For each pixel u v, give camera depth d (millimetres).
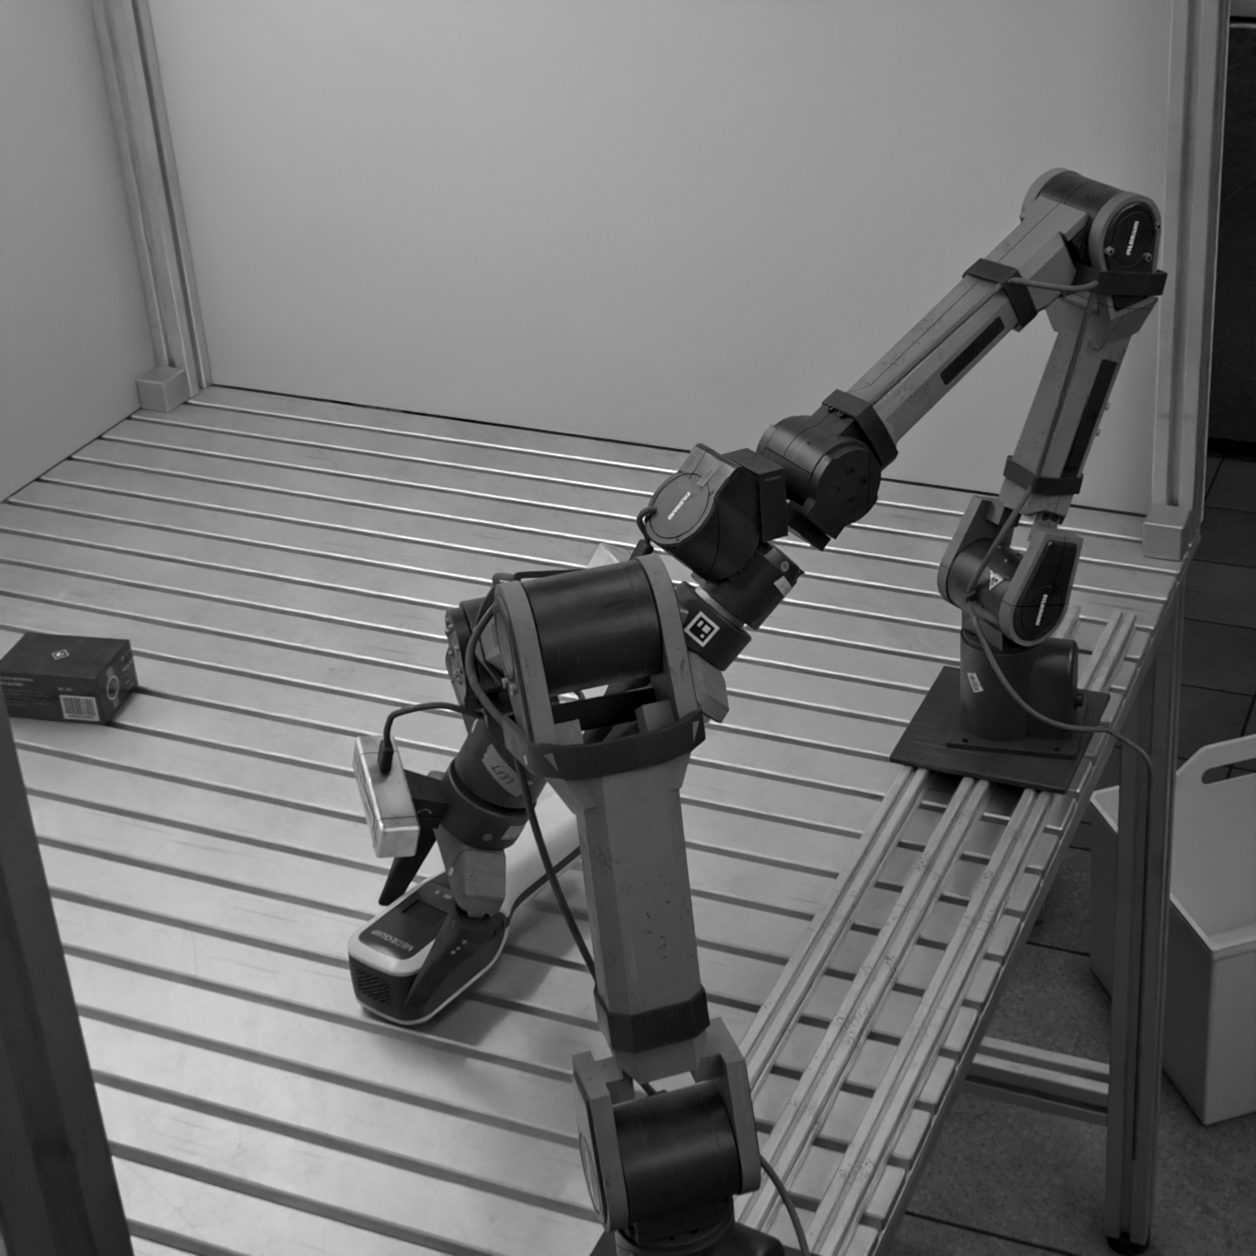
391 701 1825
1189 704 3370
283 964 1521
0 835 504
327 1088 1408
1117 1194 2364
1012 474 1621
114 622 1957
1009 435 2074
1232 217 3892
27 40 2129
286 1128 1383
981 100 1938
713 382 2173
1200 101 1823
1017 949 1583
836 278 2070
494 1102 1390
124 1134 1378
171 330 2356
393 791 1374
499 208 2179
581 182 2130
